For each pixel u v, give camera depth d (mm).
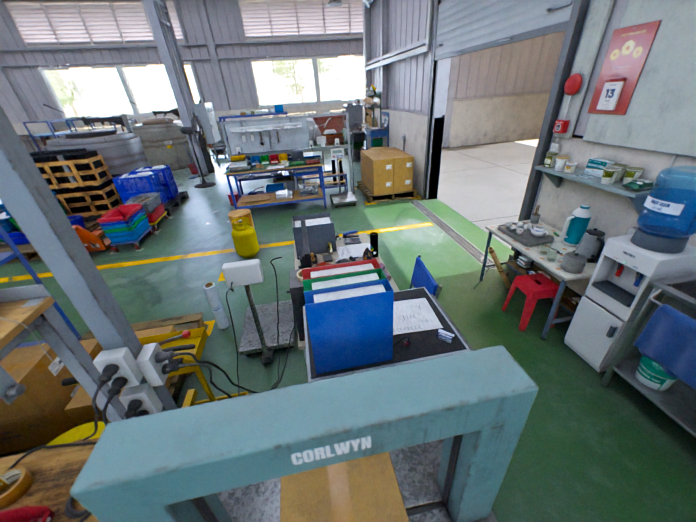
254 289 3365
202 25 11934
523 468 1670
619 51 2091
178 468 496
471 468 700
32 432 1742
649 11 1906
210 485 535
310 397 591
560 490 1575
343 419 547
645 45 1942
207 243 4521
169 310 3120
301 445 528
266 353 2355
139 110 12820
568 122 2525
